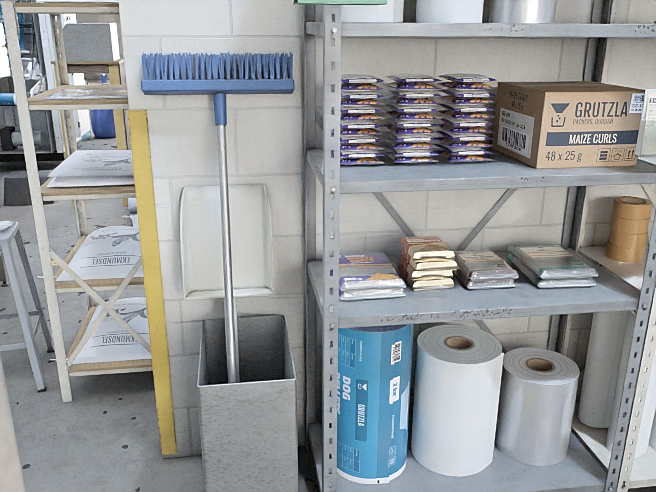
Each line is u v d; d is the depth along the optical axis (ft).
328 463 5.891
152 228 6.421
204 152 6.262
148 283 6.606
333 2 4.170
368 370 6.043
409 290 6.004
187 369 7.011
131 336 8.870
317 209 6.626
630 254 6.693
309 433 7.278
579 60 6.515
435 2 5.210
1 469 7.156
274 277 6.805
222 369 6.877
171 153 6.218
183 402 7.139
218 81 5.817
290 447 5.786
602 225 7.184
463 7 5.185
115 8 6.985
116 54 16.471
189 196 6.346
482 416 6.414
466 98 5.675
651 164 5.790
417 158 5.638
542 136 5.423
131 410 8.253
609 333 6.999
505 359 6.904
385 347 5.969
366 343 5.953
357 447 6.356
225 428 5.620
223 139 5.907
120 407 8.315
